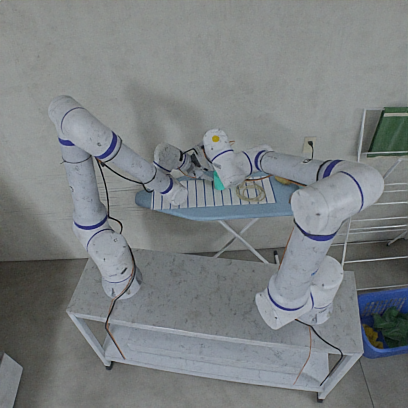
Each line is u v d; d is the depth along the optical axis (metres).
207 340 1.952
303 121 1.936
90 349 2.255
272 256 2.720
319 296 1.329
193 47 1.613
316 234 0.903
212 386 2.067
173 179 1.628
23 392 2.059
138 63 1.658
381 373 2.052
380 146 1.948
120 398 2.032
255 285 1.649
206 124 1.931
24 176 2.137
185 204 1.918
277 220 2.538
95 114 1.850
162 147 1.647
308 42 1.607
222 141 1.369
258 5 1.480
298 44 1.614
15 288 2.599
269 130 1.974
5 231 2.511
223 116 1.898
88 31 1.528
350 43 1.611
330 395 1.987
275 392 2.022
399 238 2.771
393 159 2.155
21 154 2.012
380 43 1.610
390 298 2.187
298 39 1.596
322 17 1.521
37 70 1.646
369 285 2.491
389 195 2.395
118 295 1.599
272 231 2.626
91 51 1.598
